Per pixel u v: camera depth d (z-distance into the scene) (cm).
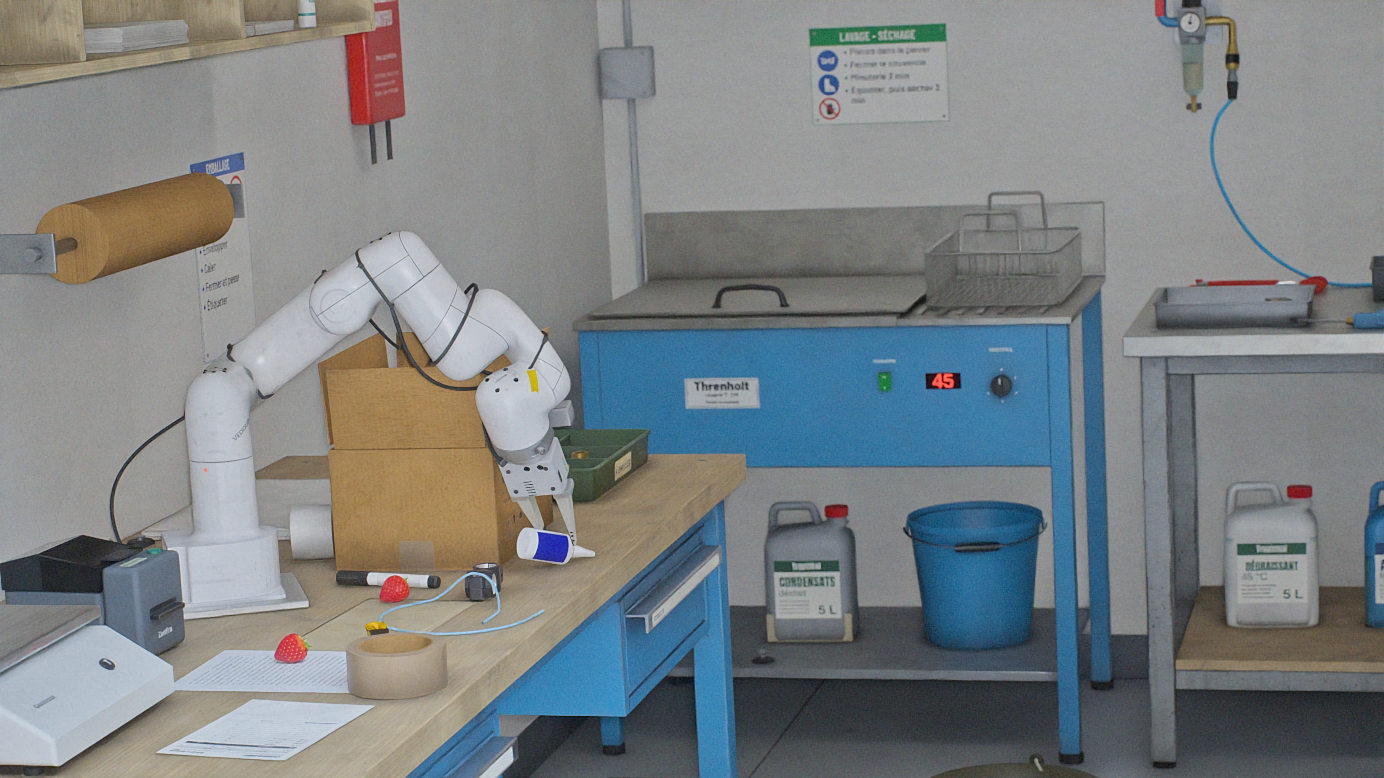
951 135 650.0
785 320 596.3
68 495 408.4
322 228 501.2
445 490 390.0
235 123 465.7
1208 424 647.4
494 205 591.3
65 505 407.5
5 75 335.4
